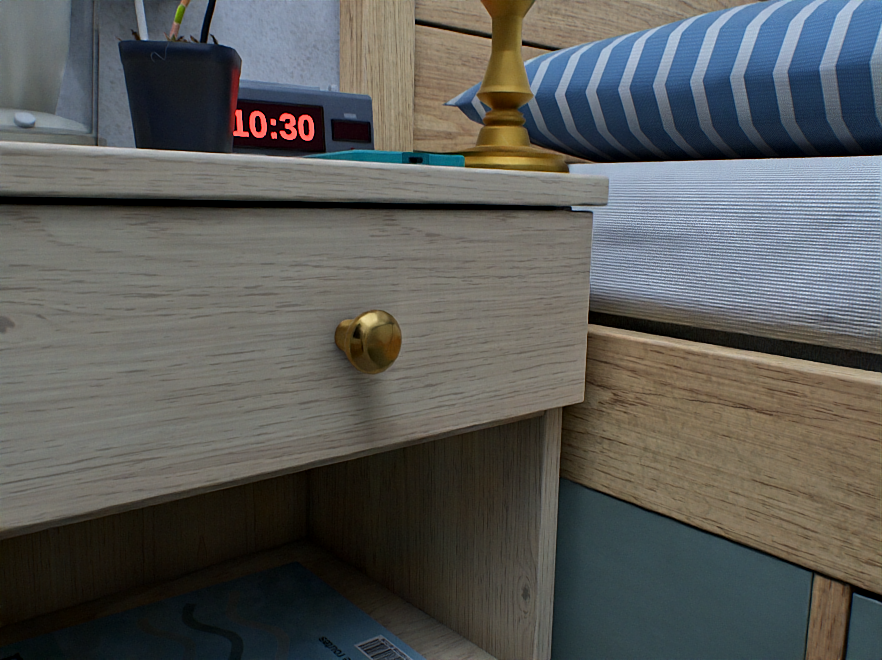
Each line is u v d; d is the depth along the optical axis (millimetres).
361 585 716
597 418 559
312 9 774
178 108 448
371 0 734
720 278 507
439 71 808
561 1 907
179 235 343
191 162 336
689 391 500
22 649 594
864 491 423
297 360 390
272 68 756
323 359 399
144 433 345
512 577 586
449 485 633
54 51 482
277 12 751
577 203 499
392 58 757
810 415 442
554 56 678
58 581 661
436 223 435
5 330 304
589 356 560
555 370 516
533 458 559
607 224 578
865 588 427
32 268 308
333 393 406
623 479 546
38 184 300
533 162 488
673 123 593
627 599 555
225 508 751
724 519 489
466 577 626
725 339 522
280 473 417
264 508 779
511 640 592
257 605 665
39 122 462
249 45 738
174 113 449
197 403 359
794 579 459
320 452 406
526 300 489
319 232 388
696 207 525
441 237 438
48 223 309
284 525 796
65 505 328
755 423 467
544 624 577
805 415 444
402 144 778
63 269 315
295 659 589
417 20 787
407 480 675
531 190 471
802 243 468
